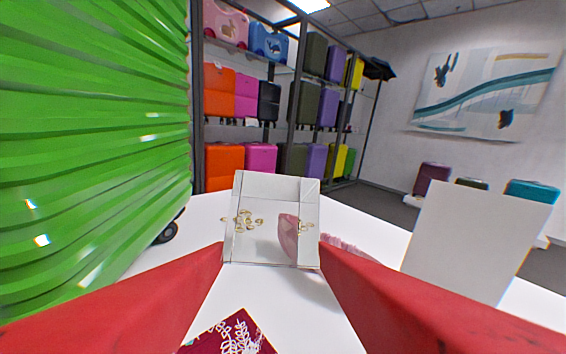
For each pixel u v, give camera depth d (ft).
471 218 1.115
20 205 0.440
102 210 0.648
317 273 1.163
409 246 1.321
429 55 11.834
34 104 0.443
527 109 9.426
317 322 0.980
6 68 0.382
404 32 12.553
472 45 10.523
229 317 0.948
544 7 8.804
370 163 15.174
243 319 0.947
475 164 11.053
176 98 1.095
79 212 0.577
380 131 14.356
